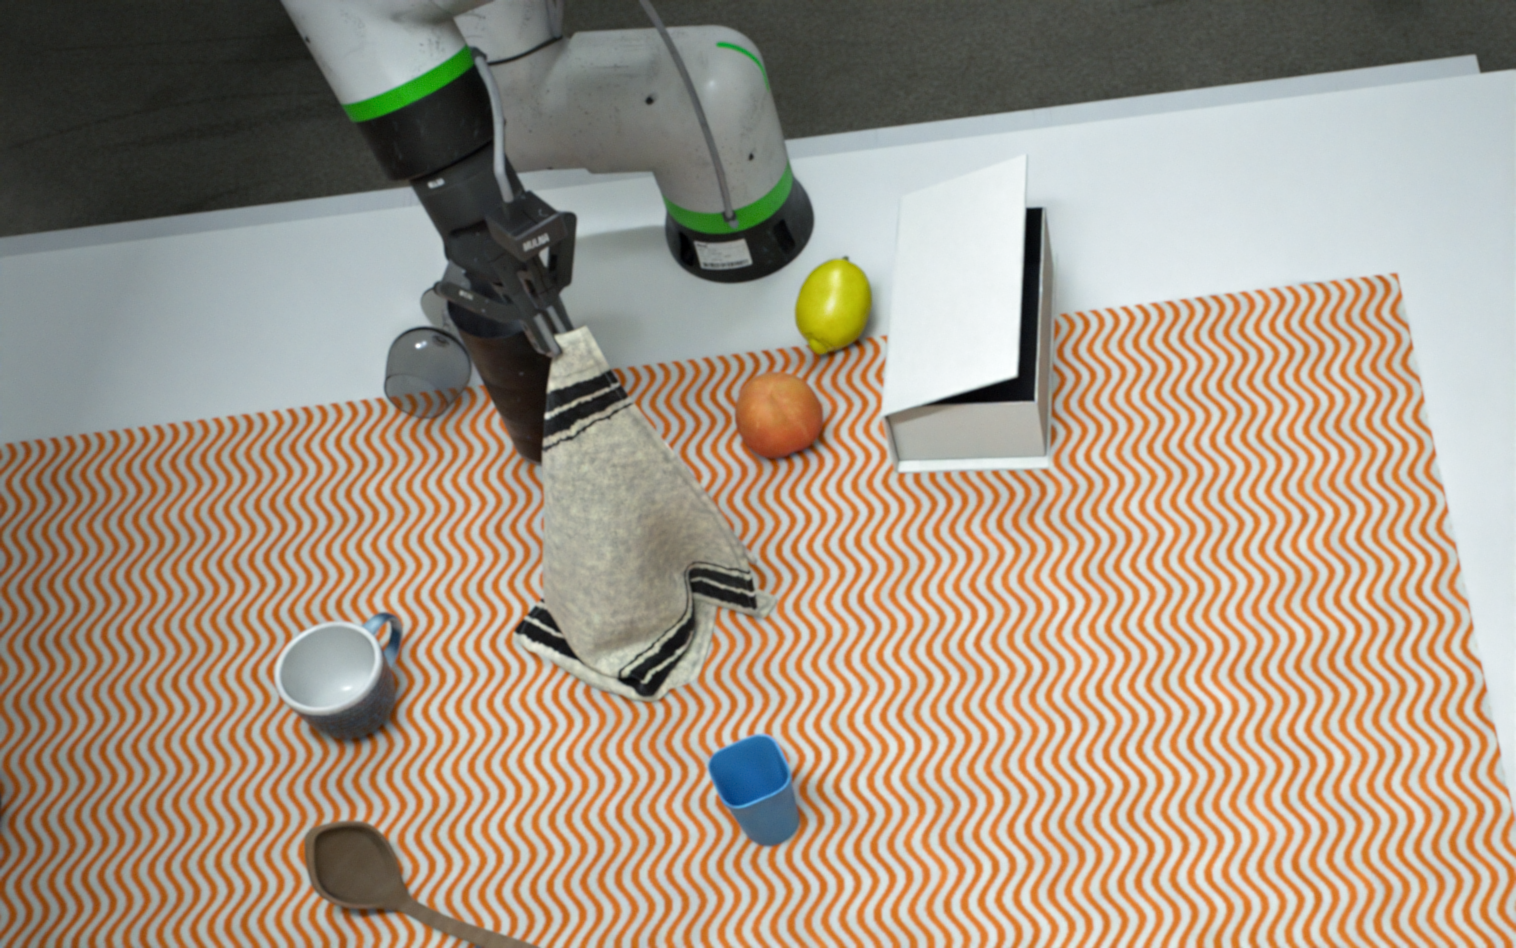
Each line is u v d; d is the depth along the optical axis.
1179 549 2.149
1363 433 2.201
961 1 3.669
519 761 2.086
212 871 2.051
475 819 2.058
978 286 2.160
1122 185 2.385
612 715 2.103
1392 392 2.223
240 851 2.060
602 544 1.979
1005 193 2.204
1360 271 2.304
